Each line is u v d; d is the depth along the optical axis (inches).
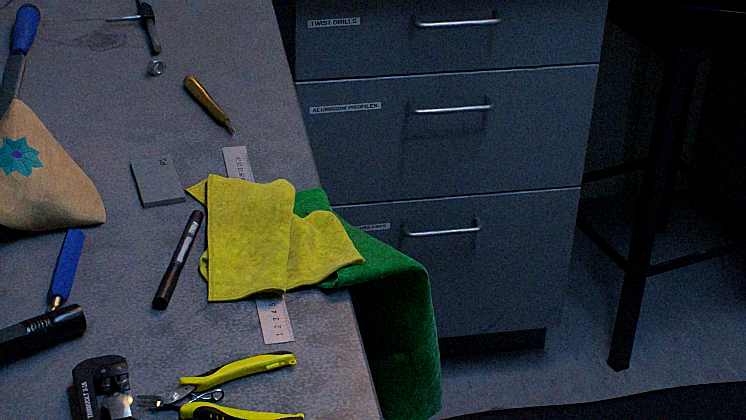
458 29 73.61
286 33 76.00
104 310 40.30
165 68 54.62
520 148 79.38
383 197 79.59
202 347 38.89
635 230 86.67
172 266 41.59
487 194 81.06
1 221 42.29
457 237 82.57
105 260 42.59
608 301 98.65
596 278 101.17
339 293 41.41
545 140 79.38
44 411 36.28
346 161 77.49
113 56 55.45
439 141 77.92
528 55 75.53
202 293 41.20
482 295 85.90
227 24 58.55
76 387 36.19
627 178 110.83
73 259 41.69
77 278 41.69
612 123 107.08
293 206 43.87
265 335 39.40
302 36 71.98
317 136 76.05
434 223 81.55
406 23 72.74
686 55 80.09
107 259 42.64
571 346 93.85
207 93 51.85
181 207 45.46
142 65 54.80
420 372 44.64
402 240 81.86
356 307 46.83
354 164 77.73
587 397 89.12
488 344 92.31
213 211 44.61
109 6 59.86
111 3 60.16
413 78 74.96
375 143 77.12
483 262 84.22
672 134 82.81
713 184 108.44
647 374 91.40
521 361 92.23
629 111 106.69
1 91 51.70
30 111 45.62
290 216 43.32
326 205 45.70
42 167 44.03
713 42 80.80
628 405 87.95
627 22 83.76
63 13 59.06
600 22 75.14
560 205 82.63
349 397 37.16
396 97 75.50
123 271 42.09
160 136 49.69
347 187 78.63
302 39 72.09
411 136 77.32
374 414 36.57
